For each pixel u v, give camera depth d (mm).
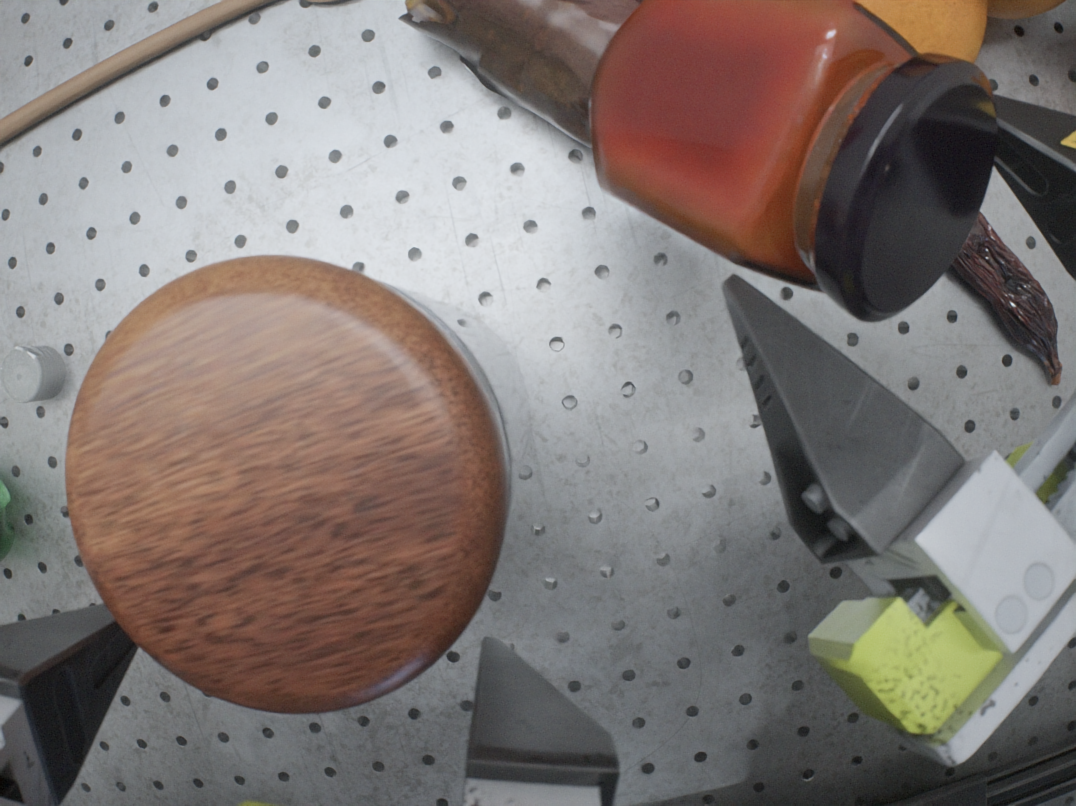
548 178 307
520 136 306
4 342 322
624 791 327
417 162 308
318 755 331
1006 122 155
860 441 130
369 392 139
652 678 322
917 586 125
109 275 318
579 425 314
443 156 308
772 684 320
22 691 114
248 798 335
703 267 307
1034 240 300
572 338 311
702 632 319
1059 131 149
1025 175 160
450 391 140
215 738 333
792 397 138
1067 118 150
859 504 125
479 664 159
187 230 314
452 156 308
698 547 316
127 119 312
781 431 144
